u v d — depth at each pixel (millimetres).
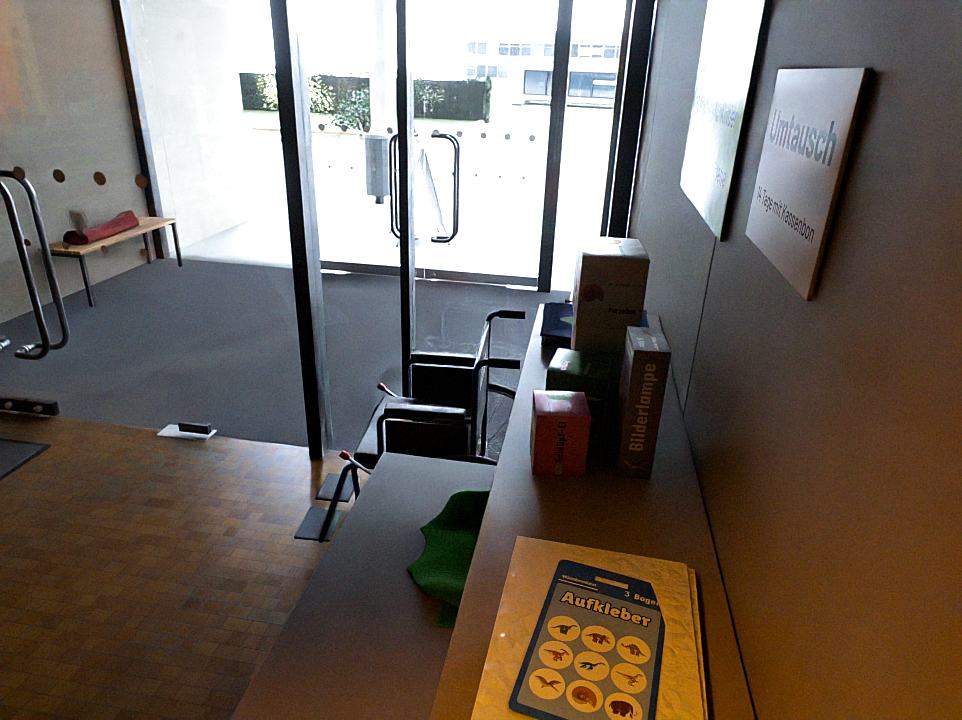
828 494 399
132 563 2457
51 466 3015
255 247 6676
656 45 2027
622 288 896
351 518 1346
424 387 2607
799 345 476
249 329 4634
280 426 3416
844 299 404
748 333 619
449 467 1530
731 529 610
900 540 310
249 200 7785
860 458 361
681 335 1006
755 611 516
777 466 498
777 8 631
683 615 553
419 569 1204
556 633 528
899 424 322
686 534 672
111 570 2420
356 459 2239
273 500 2839
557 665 499
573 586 578
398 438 2186
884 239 358
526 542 632
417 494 1429
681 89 1305
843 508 376
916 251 322
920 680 283
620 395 779
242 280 5660
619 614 550
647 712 466
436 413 2110
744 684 508
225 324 4706
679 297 1063
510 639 524
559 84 4957
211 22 6685
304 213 2685
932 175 314
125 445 3199
